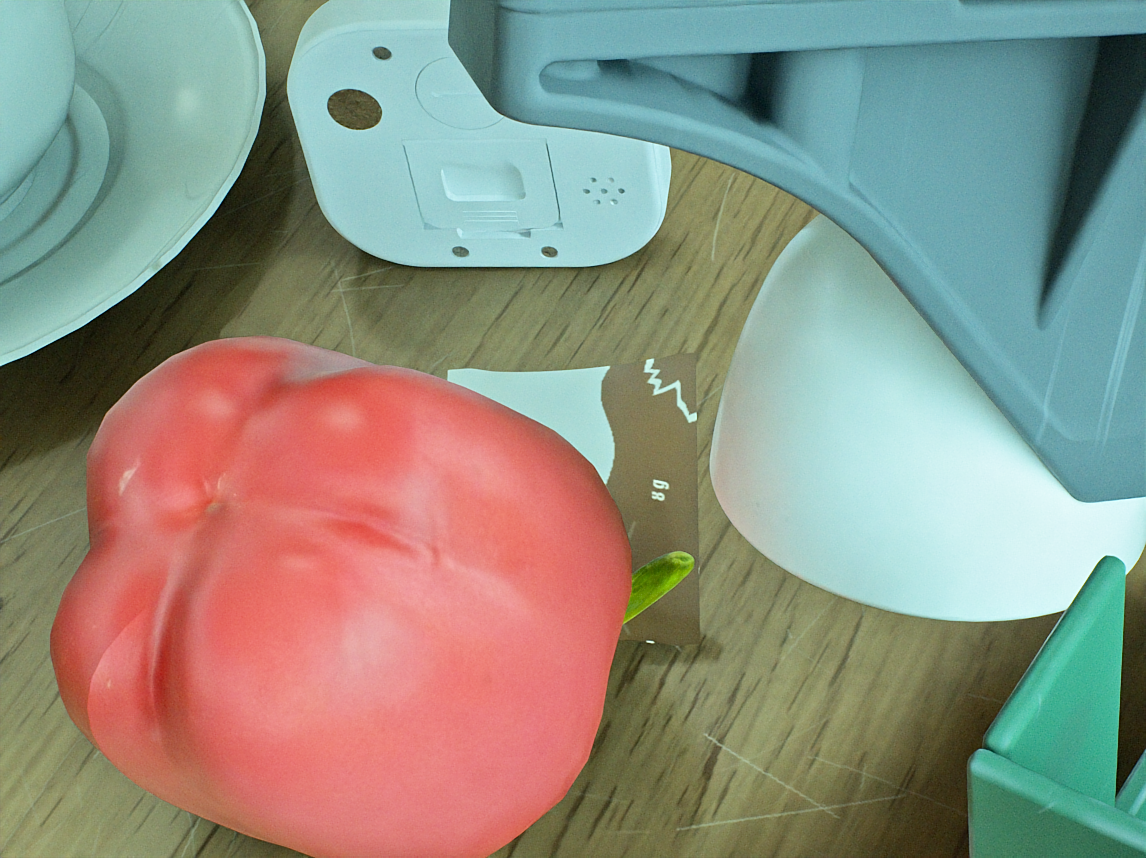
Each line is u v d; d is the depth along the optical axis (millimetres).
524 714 356
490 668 351
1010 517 326
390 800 350
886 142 286
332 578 340
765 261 473
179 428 360
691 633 414
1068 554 332
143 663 350
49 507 456
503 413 369
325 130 457
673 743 405
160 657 349
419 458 350
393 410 352
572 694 365
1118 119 283
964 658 408
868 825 390
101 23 530
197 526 354
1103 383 316
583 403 447
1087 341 311
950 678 406
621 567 377
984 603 332
